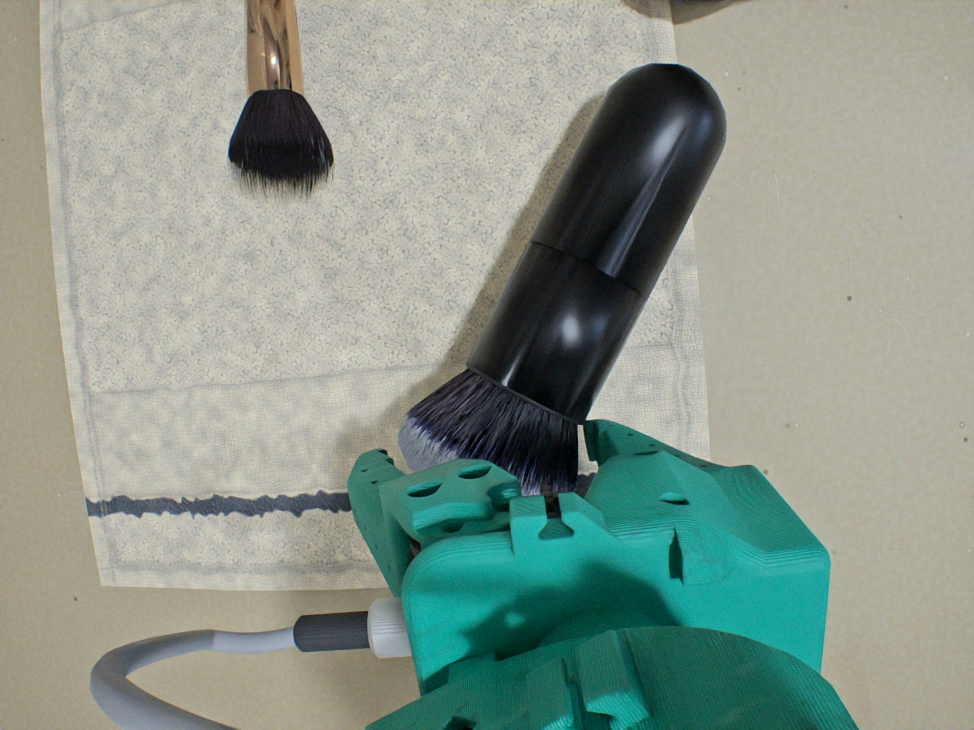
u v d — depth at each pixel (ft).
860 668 0.690
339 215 0.704
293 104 0.624
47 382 0.781
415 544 0.358
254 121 0.607
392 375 0.712
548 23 0.656
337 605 0.759
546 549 0.308
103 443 0.771
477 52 0.668
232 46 0.700
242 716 0.794
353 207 0.702
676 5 0.644
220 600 0.779
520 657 0.295
